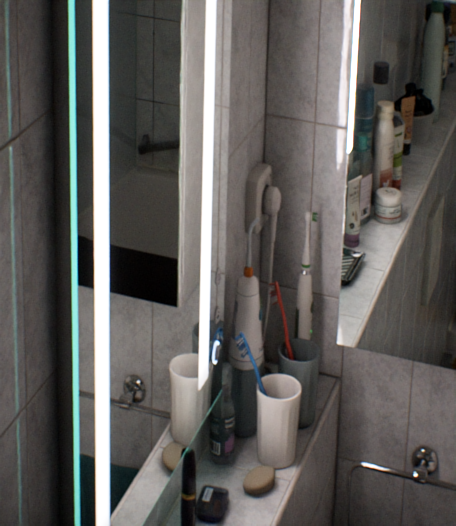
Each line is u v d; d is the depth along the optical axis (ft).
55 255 4.713
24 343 4.546
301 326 7.261
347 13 6.912
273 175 7.315
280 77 7.139
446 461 7.449
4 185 4.256
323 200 7.256
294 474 6.699
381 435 7.543
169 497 6.359
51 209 4.633
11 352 4.453
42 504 4.864
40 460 4.799
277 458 6.701
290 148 7.235
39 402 4.730
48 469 4.881
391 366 7.400
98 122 4.624
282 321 7.552
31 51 4.333
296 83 7.117
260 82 7.061
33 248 4.527
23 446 4.639
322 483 7.350
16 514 4.649
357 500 7.716
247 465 6.751
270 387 6.805
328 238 7.310
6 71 4.175
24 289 4.497
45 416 4.797
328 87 7.062
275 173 7.308
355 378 7.498
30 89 4.359
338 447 7.660
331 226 7.284
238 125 6.755
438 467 7.477
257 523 6.340
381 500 7.662
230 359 6.869
